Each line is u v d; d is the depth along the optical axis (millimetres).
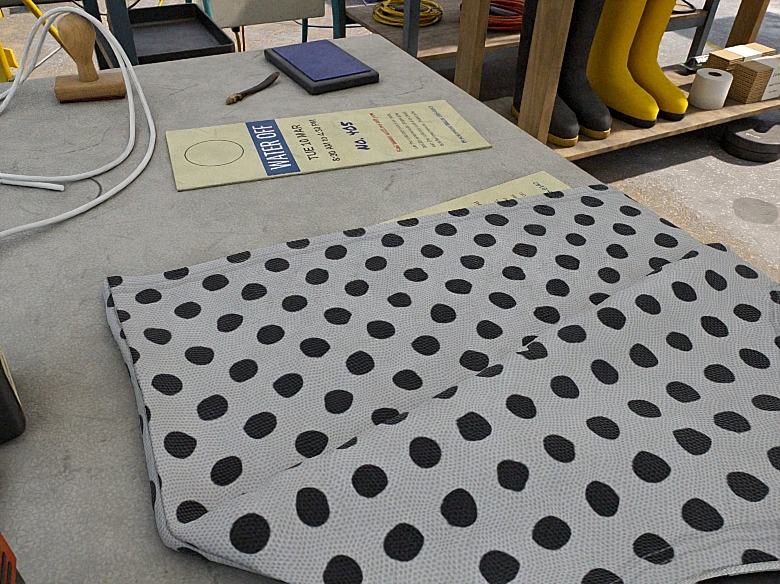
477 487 288
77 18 589
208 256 441
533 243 456
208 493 295
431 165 551
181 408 330
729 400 340
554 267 435
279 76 694
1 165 528
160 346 361
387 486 286
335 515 276
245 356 365
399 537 275
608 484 294
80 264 430
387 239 454
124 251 442
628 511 286
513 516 283
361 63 701
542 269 433
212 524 266
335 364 360
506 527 281
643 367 359
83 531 283
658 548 271
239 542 261
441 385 352
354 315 391
